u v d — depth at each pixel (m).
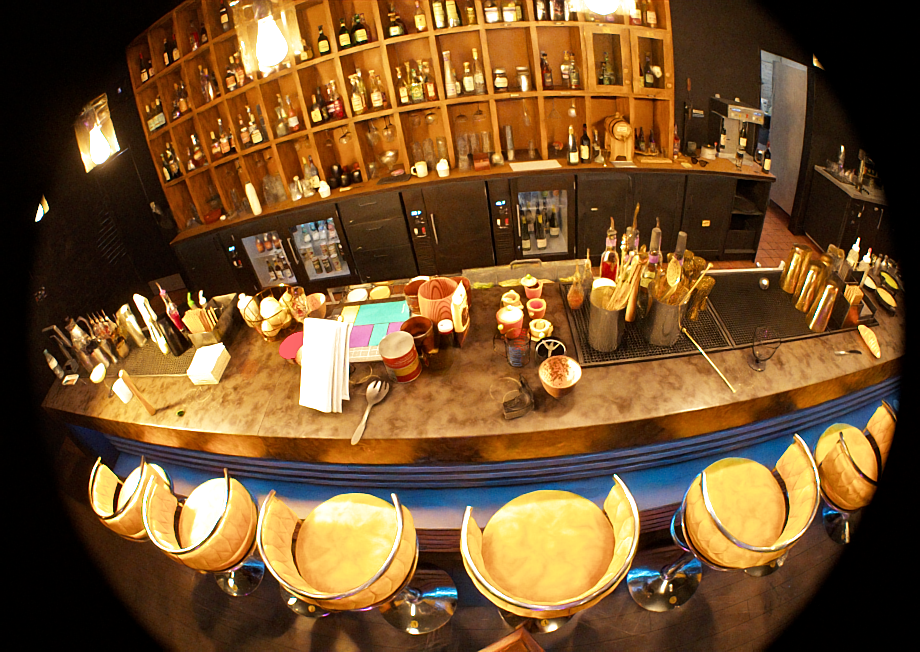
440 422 0.953
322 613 1.428
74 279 2.736
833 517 1.197
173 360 1.283
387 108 2.565
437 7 2.012
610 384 0.962
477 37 2.403
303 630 1.360
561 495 1.033
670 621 1.193
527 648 0.732
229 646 1.225
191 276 3.241
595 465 1.348
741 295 1.123
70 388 1.265
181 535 0.976
